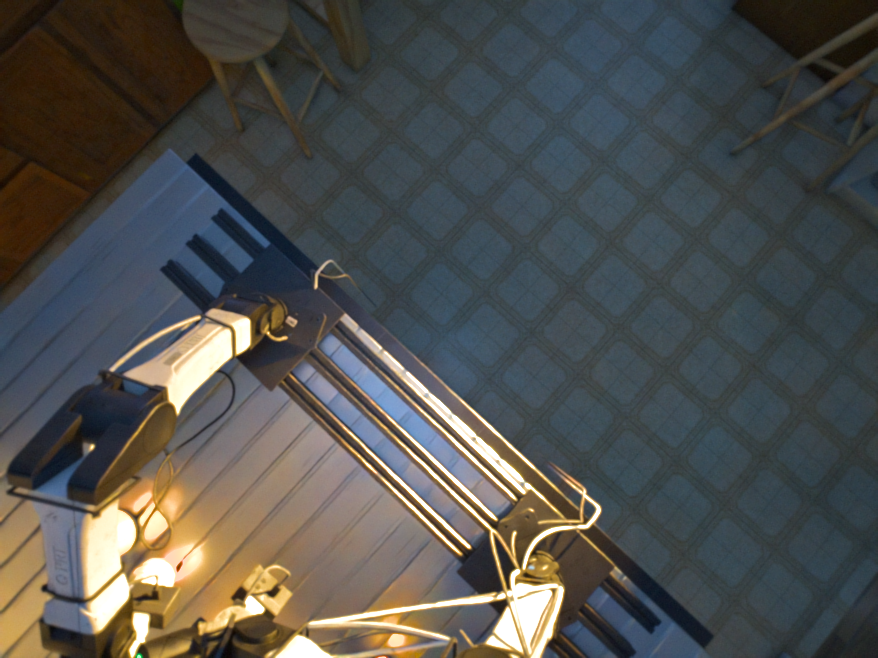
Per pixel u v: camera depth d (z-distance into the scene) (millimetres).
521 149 1855
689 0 1920
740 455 1718
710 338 1767
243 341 705
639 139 1855
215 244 918
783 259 1797
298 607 843
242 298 790
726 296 1784
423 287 1798
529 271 1801
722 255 1801
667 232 1813
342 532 868
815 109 1863
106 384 516
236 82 1897
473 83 1888
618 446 1726
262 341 860
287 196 1842
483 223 1823
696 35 1903
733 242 1806
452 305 1789
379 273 1805
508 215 1826
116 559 521
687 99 1872
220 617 557
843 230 1808
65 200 1653
